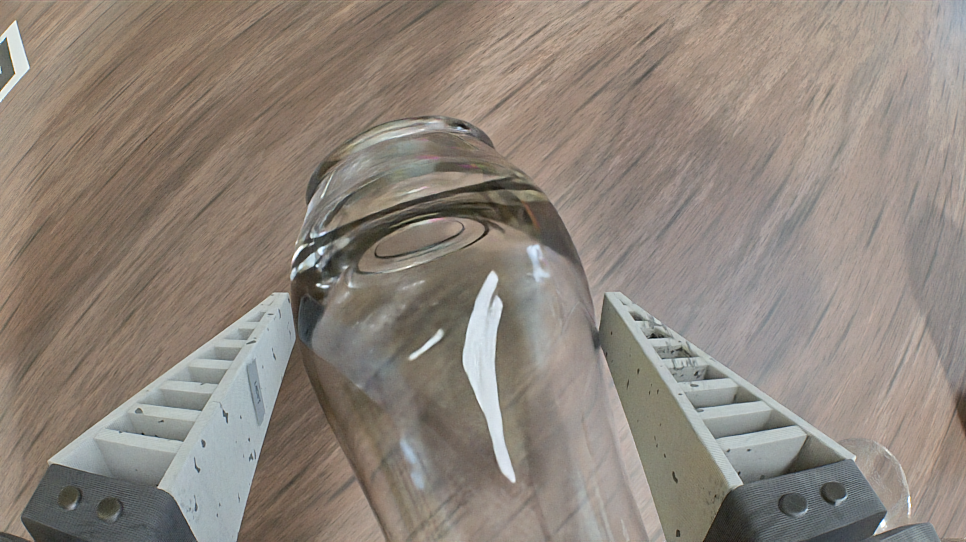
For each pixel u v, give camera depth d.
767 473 0.075
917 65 0.235
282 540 0.159
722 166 0.205
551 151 0.207
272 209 0.200
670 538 0.079
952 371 0.173
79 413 0.171
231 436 0.082
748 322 0.184
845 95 0.222
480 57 0.223
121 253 0.194
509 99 0.215
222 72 0.224
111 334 0.183
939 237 0.195
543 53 0.224
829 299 0.186
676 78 0.220
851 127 0.215
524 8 0.234
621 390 0.112
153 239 0.196
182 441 0.076
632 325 0.110
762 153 0.208
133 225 0.199
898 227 0.197
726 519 0.062
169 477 0.061
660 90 0.218
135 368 0.178
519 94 0.216
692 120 0.213
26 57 0.244
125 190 0.204
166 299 0.188
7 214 0.203
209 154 0.209
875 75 0.228
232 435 0.083
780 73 0.224
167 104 0.220
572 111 0.213
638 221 0.197
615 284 0.189
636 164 0.205
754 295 0.187
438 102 0.215
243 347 0.097
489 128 0.210
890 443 0.164
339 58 0.224
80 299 0.187
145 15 0.244
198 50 0.231
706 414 0.080
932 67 0.236
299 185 0.203
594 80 0.219
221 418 0.079
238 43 0.230
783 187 0.203
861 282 0.188
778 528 0.055
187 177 0.206
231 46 0.230
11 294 0.188
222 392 0.082
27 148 0.217
